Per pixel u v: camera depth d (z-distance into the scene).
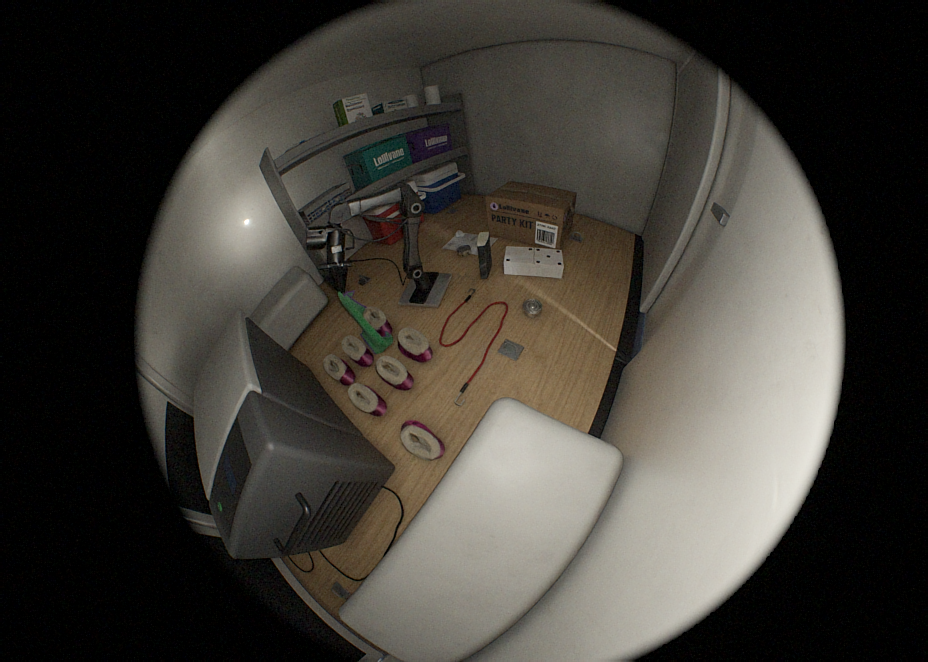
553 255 0.892
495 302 0.846
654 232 0.769
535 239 1.020
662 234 0.626
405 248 0.734
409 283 0.949
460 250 1.033
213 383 0.231
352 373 0.700
